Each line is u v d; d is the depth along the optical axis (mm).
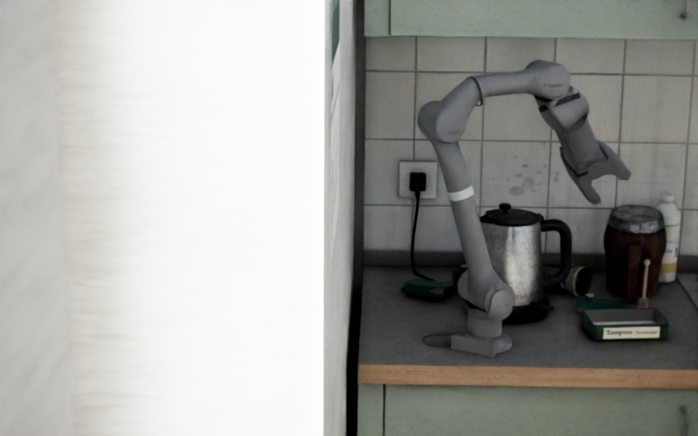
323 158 1378
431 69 2891
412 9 2538
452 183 2409
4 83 212
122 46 1353
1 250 212
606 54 2871
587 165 2551
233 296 1421
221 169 1384
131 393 1455
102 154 1384
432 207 2974
